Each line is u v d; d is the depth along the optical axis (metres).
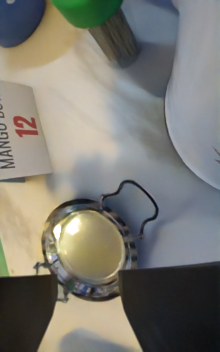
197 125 0.070
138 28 0.144
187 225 0.135
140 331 0.059
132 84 0.147
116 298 0.155
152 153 0.143
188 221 0.135
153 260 0.144
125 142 0.150
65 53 0.168
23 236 0.190
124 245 0.146
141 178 0.146
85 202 0.148
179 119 0.093
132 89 0.147
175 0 0.051
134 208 0.148
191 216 0.134
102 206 0.139
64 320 0.175
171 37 0.135
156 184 0.142
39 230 0.182
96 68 0.157
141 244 0.147
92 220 0.161
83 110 0.162
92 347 0.165
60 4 0.083
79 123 0.164
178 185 0.137
